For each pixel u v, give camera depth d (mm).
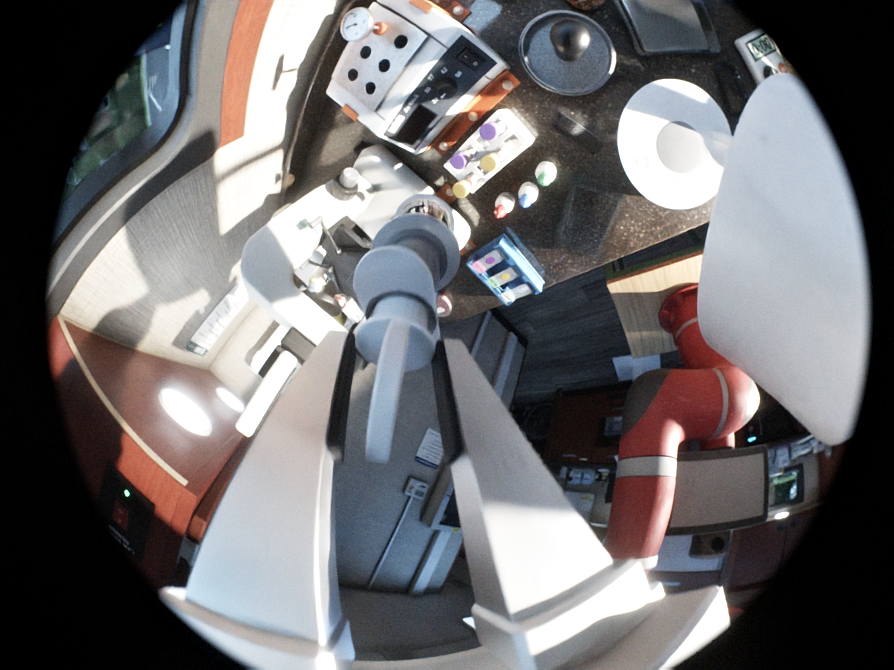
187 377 352
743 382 204
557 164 295
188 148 128
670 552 705
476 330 1738
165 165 108
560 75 187
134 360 151
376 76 195
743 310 56
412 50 163
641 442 264
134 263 130
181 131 104
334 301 292
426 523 980
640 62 131
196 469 134
